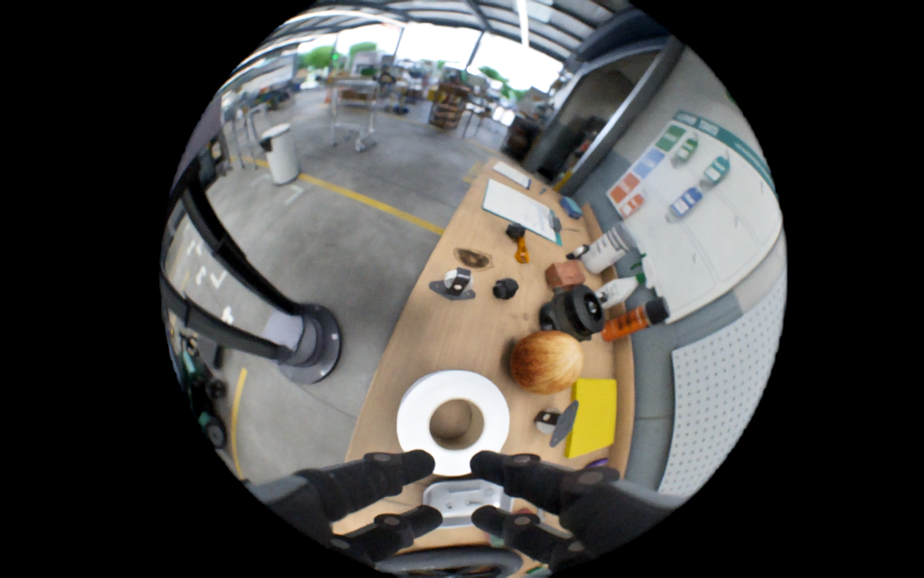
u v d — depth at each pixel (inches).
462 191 75.73
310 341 24.79
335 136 70.05
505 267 16.66
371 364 32.07
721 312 5.73
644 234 17.87
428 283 13.01
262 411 13.76
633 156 22.15
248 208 31.60
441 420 8.48
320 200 46.70
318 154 57.78
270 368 20.39
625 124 23.33
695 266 9.65
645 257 13.98
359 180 57.80
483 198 21.60
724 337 4.53
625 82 49.92
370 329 35.80
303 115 77.34
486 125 181.82
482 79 138.44
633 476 5.10
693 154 8.83
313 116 79.36
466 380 8.52
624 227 17.11
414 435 6.13
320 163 55.26
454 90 91.44
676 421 5.43
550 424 8.46
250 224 30.53
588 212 31.99
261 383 17.22
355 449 5.66
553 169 129.31
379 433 6.81
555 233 23.59
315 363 25.59
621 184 24.36
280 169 37.17
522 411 10.24
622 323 14.44
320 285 35.34
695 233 9.97
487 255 16.62
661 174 15.32
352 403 26.06
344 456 18.50
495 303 14.22
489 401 8.28
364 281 40.76
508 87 1905.17
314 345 24.84
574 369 7.71
